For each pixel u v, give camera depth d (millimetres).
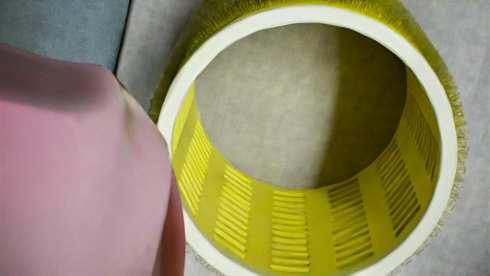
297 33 265
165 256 122
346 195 263
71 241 97
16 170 94
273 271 222
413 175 234
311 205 263
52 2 269
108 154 101
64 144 97
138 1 266
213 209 235
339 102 269
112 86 109
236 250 224
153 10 266
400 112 269
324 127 271
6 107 95
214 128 272
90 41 271
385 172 257
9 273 94
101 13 269
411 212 221
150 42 268
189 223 215
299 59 266
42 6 269
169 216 122
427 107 224
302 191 274
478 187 273
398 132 266
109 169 101
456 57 264
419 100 240
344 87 268
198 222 220
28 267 95
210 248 216
